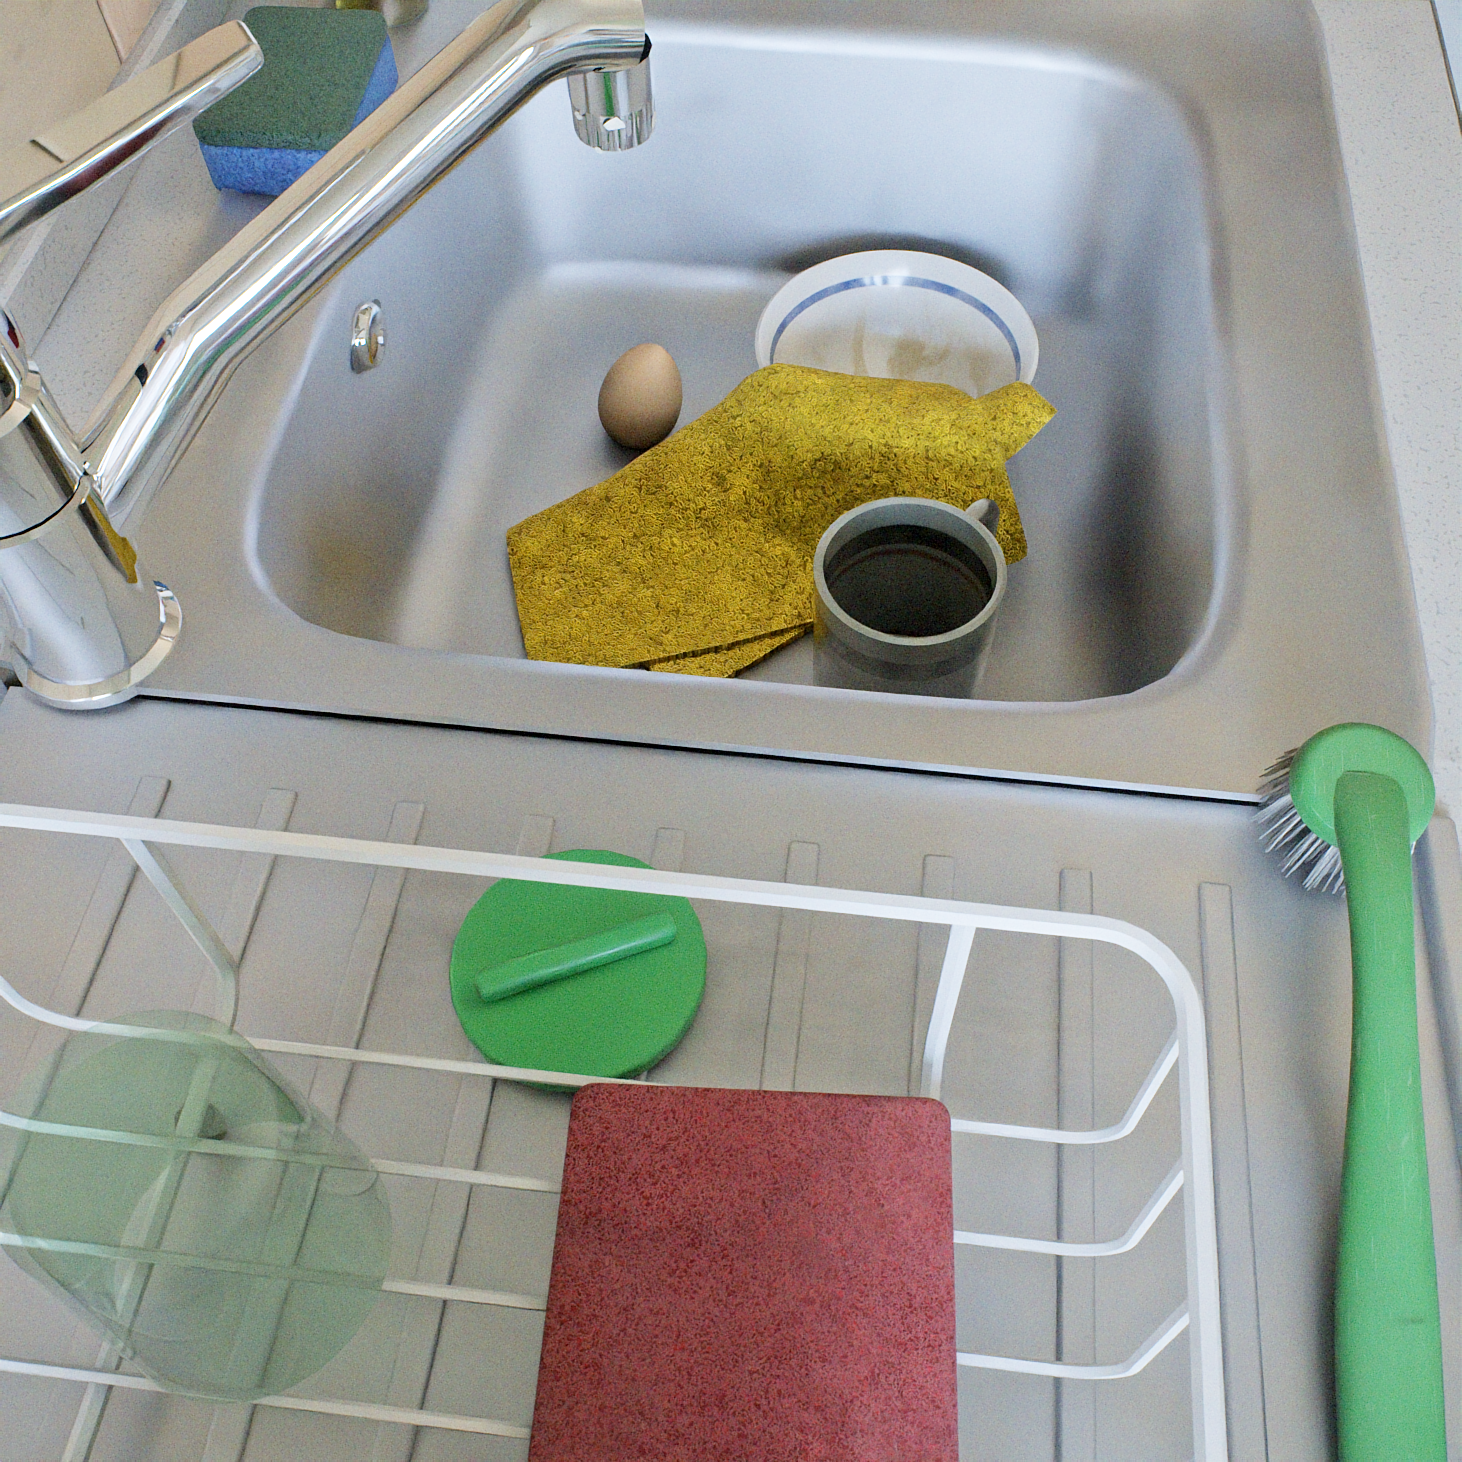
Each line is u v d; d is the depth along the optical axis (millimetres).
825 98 738
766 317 739
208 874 462
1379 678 496
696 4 725
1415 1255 372
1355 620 510
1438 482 545
